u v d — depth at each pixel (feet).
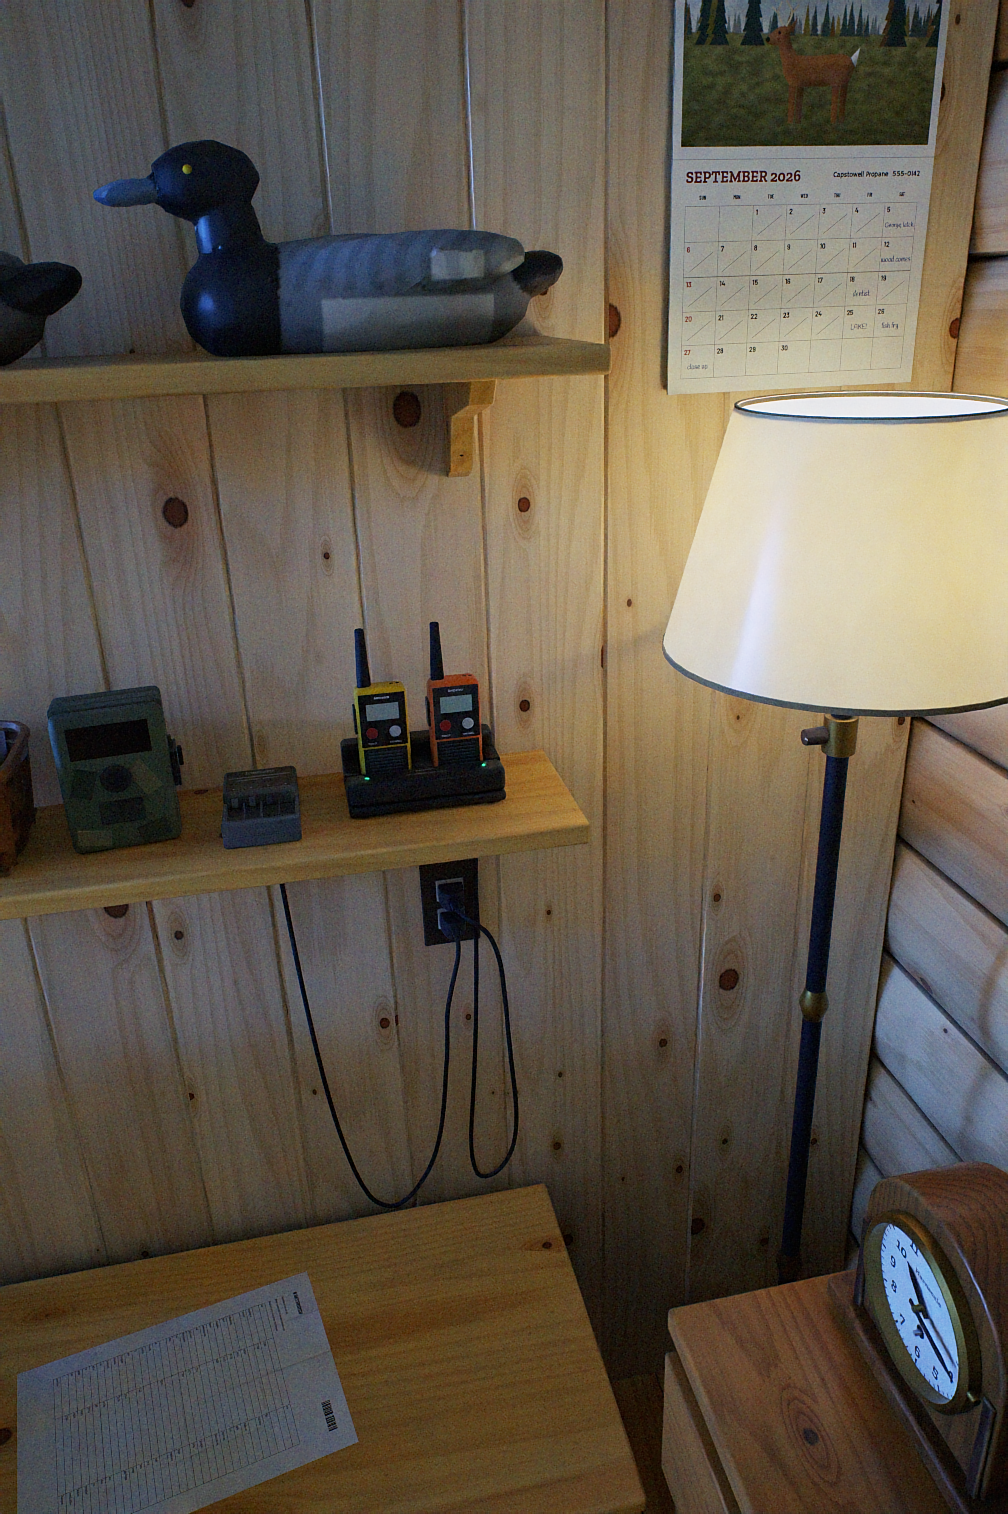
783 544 2.957
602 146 3.377
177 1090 4.357
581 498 3.787
